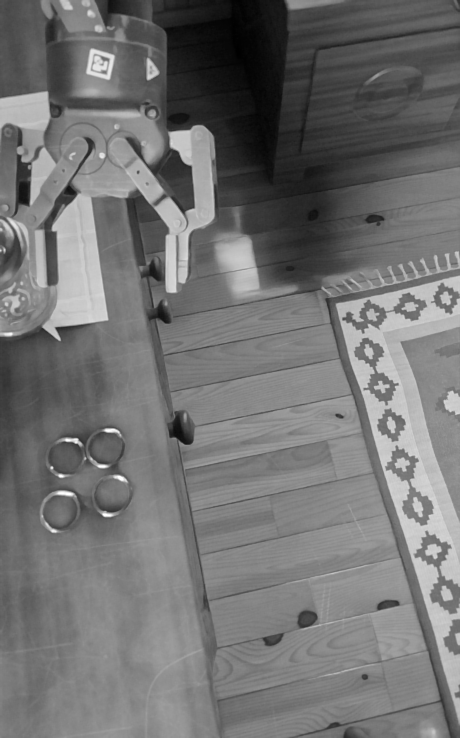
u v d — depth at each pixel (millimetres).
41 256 417
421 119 1366
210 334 1372
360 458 1282
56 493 460
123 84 367
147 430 480
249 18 1377
